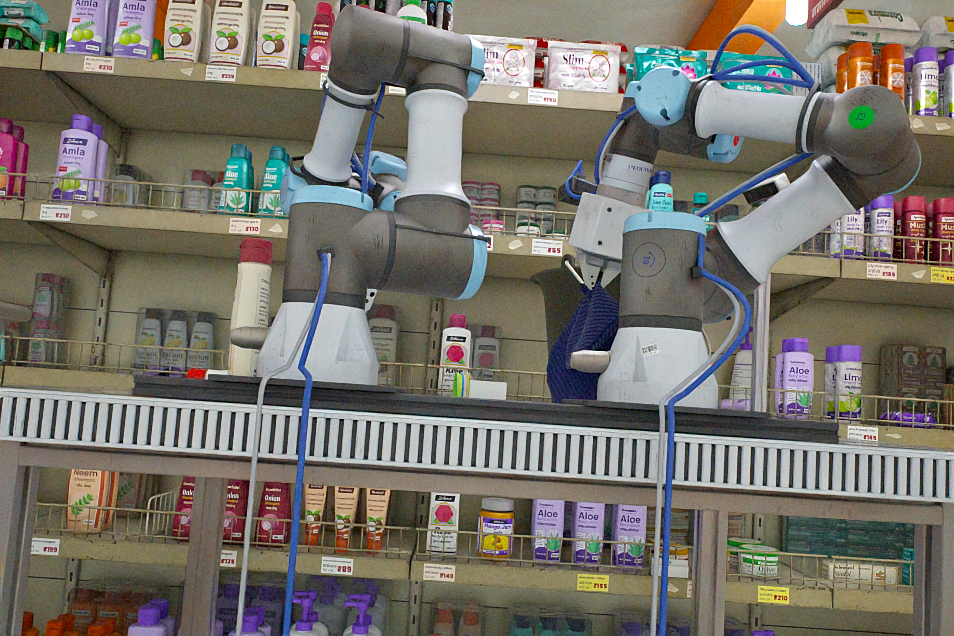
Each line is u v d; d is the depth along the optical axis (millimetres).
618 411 809
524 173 2197
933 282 1748
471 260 915
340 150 1004
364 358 853
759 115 866
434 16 2499
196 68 1764
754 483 766
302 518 2101
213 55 1796
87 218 1729
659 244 861
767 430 813
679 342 845
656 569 720
